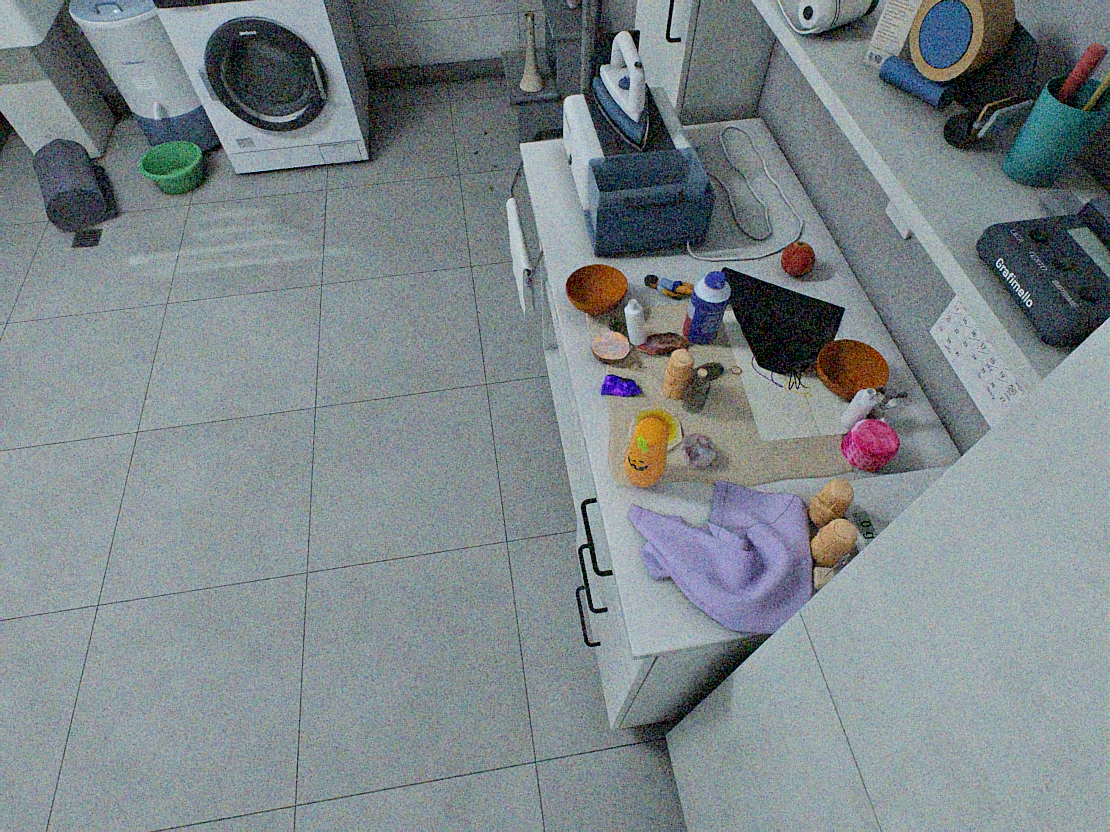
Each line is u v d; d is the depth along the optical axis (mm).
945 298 1066
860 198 1261
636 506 1028
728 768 1052
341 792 1597
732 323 1242
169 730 1679
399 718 1688
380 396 2259
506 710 1695
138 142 3108
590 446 1096
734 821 1061
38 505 2043
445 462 2110
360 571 1910
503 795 1589
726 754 1052
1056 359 629
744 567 933
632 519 1012
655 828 1547
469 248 2667
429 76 3329
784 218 1408
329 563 1925
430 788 1599
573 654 1771
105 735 1675
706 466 1071
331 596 1869
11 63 2653
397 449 2139
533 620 1824
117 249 2693
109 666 1770
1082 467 324
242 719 1692
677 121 1387
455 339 2398
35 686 1744
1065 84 708
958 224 738
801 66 960
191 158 2959
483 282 2559
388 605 1853
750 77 1568
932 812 496
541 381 2286
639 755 1633
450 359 2346
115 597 1876
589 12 2173
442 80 3357
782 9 1012
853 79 907
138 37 2578
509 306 2486
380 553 1940
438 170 2956
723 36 1473
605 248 1325
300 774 1620
